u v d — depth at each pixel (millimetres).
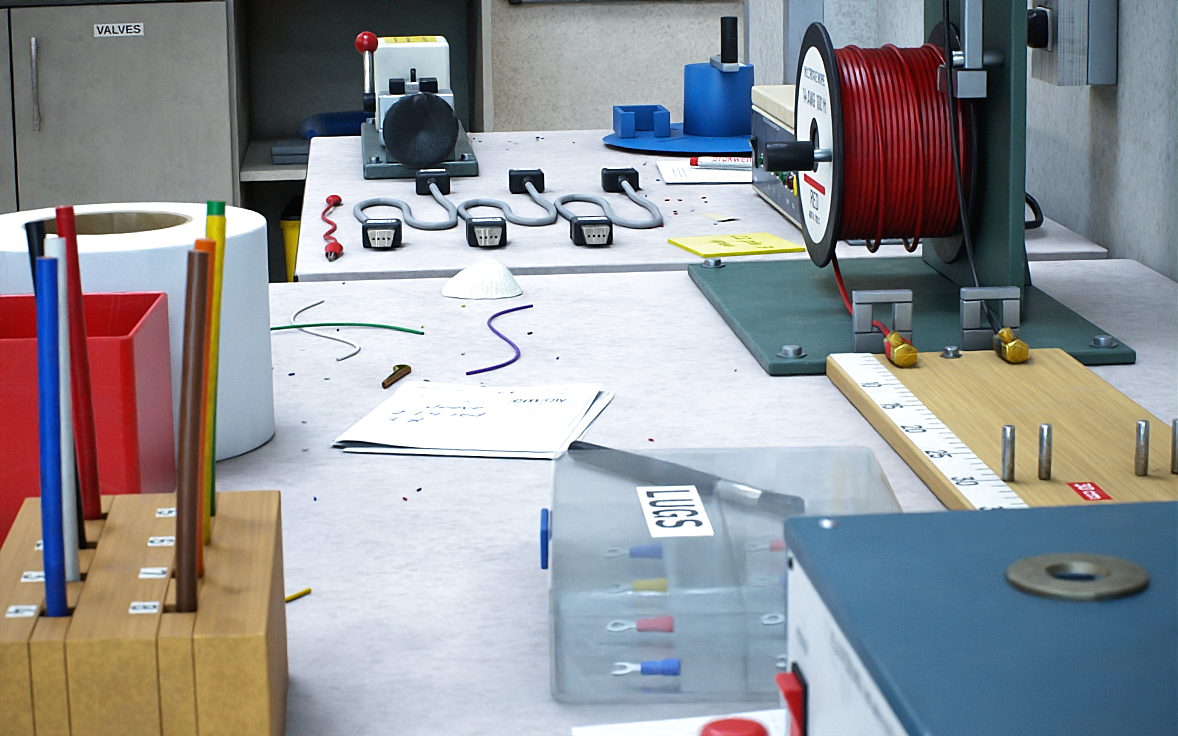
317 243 1837
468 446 1198
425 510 1091
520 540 1041
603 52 5266
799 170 1493
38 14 4514
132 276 1142
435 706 840
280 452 1199
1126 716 470
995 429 1172
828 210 1511
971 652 510
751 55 2832
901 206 1513
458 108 5238
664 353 1420
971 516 614
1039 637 519
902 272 1629
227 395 1181
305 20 5174
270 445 1214
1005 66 1437
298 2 5165
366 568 1003
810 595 584
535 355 1420
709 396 1308
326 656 894
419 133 2160
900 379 1285
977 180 1489
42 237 782
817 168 1542
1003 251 1457
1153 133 1689
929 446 1140
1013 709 476
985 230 1498
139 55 4545
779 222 1905
